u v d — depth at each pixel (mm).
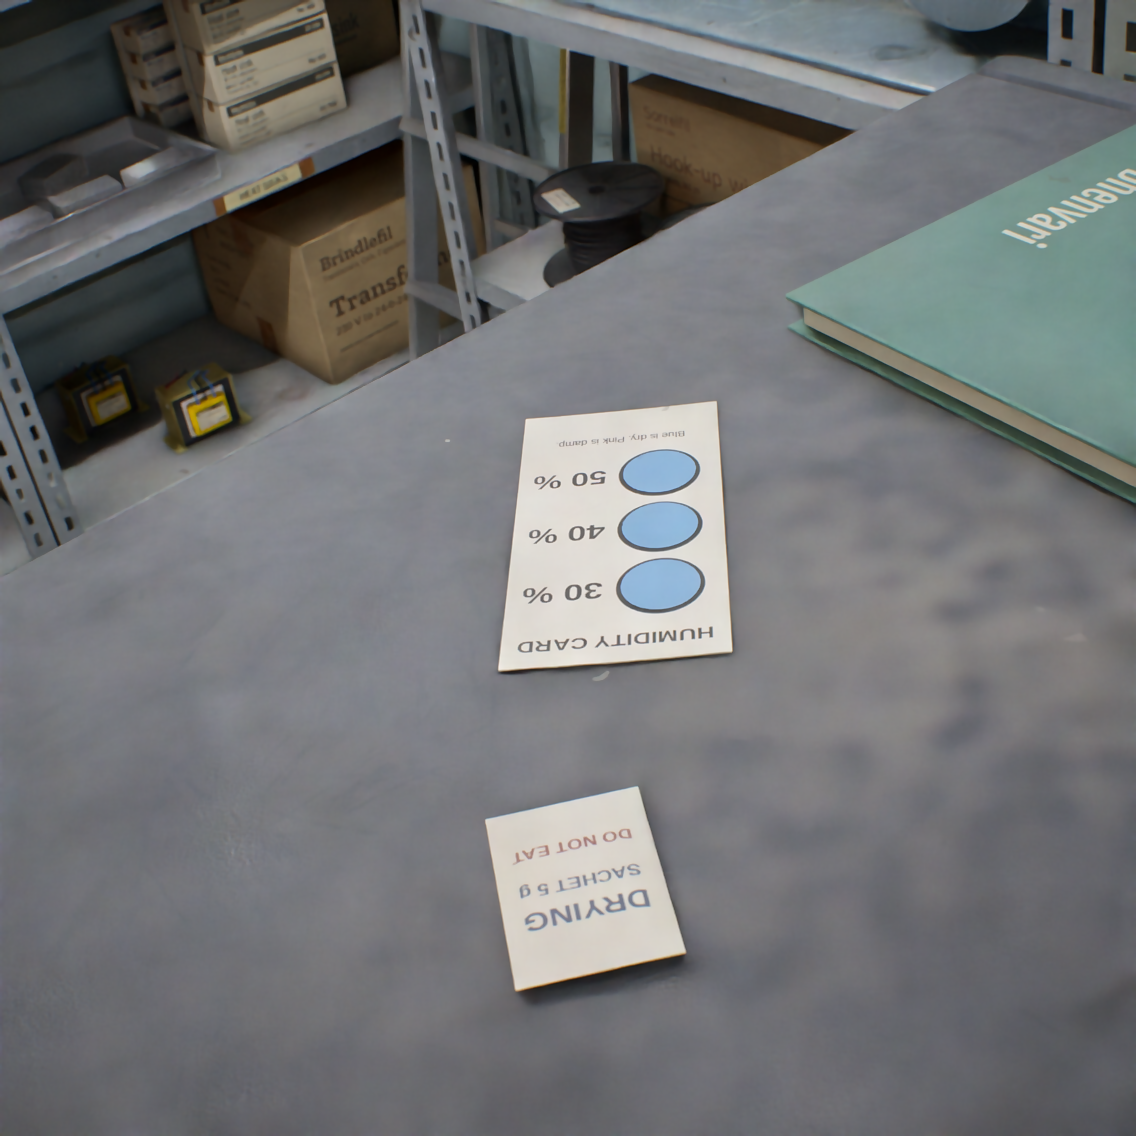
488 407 444
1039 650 337
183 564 404
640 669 350
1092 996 269
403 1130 267
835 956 283
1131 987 269
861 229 497
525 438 426
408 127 2330
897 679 336
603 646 356
